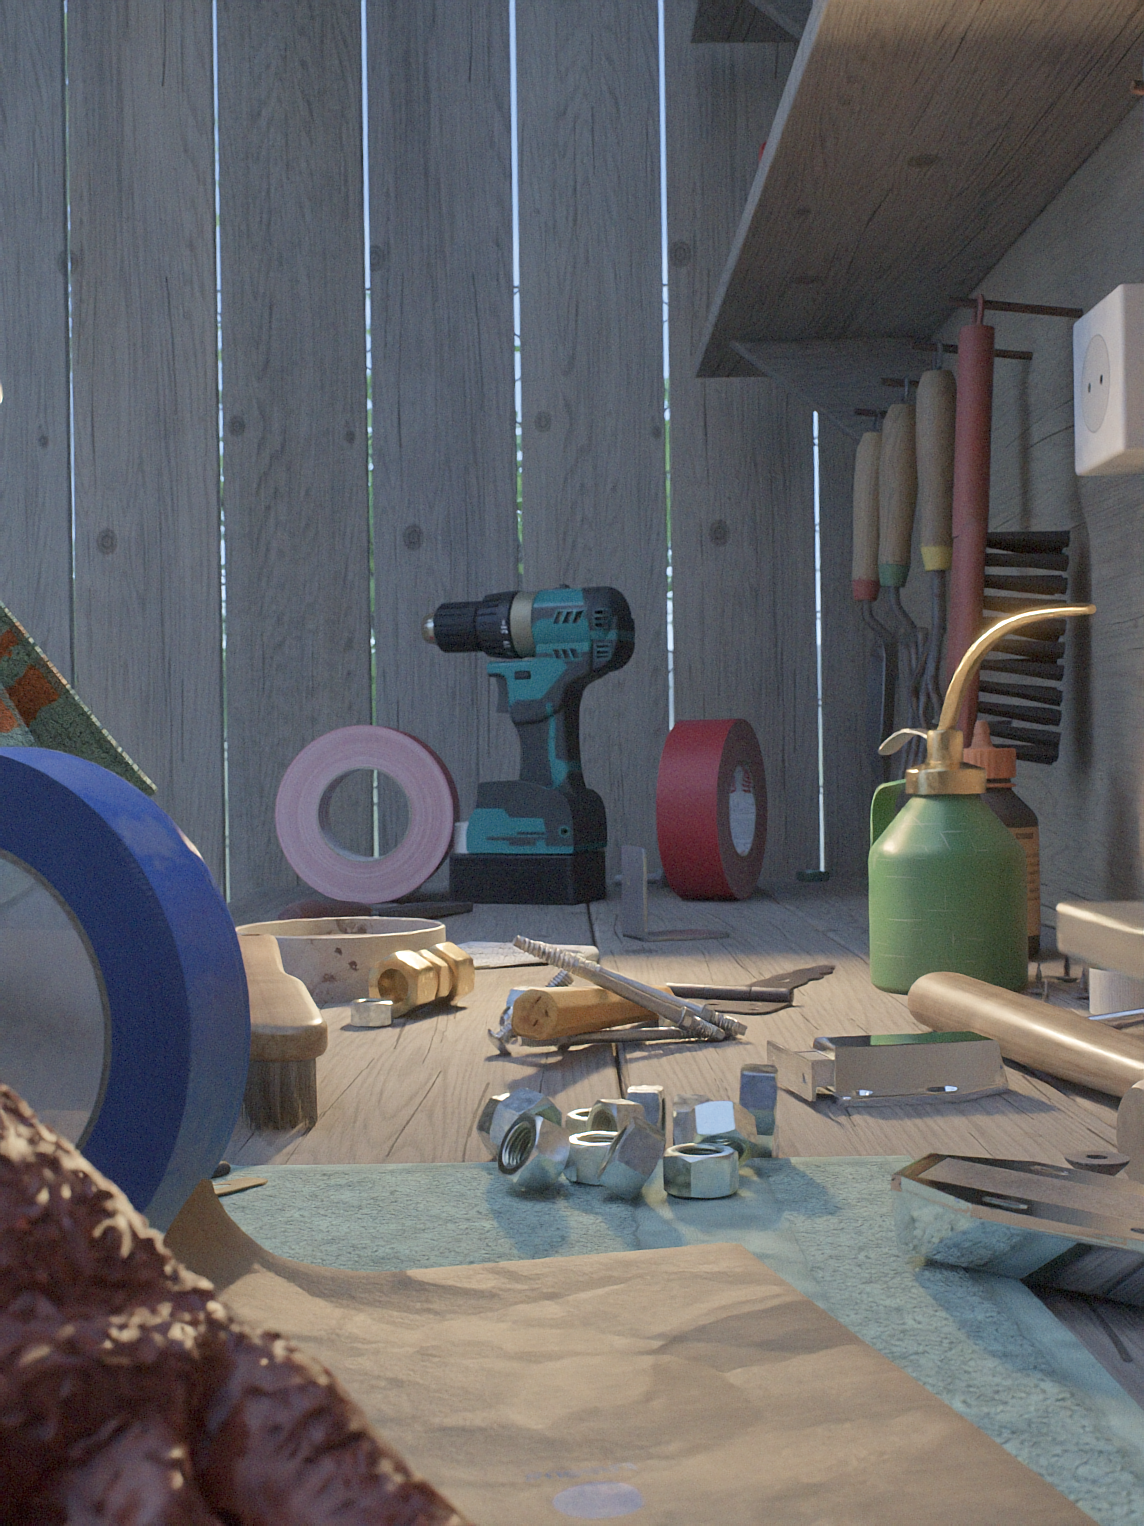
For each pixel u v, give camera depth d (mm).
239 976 382
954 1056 628
